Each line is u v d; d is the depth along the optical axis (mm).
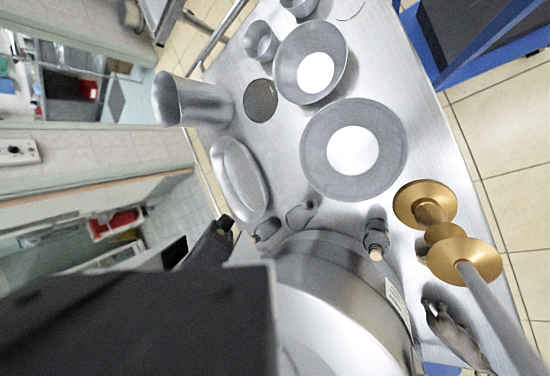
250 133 414
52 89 2730
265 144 398
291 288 217
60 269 2996
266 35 330
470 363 222
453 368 522
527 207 705
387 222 297
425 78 225
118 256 3456
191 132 1917
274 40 303
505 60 536
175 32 1692
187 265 102
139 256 96
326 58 284
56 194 1102
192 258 103
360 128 284
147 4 395
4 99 2788
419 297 294
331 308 190
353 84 275
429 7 534
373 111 239
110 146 1330
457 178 231
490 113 706
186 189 2252
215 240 108
